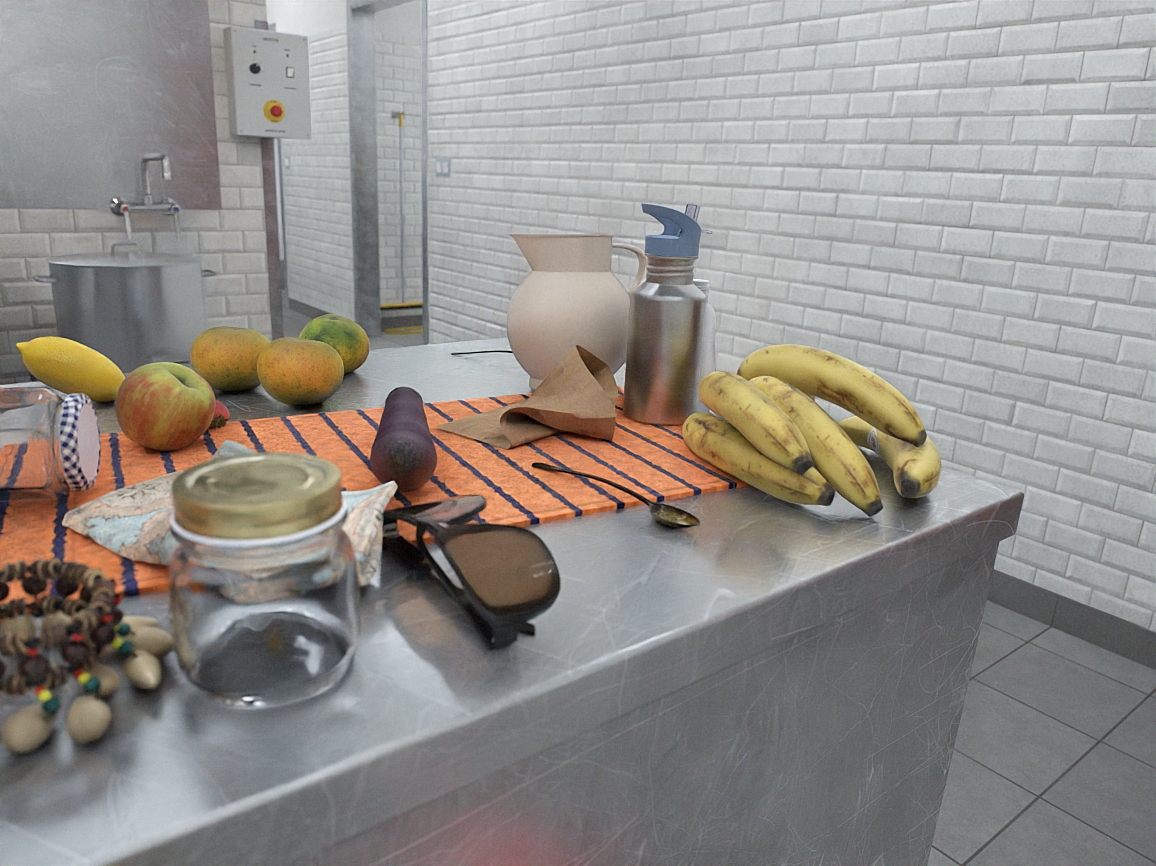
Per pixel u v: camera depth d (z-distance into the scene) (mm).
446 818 392
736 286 3037
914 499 654
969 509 639
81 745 335
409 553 504
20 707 356
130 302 2230
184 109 2727
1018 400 2294
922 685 686
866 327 2638
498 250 4240
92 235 2663
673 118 3158
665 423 800
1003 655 2148
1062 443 2217
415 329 6189
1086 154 2065
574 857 460
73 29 2484
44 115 2497
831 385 687
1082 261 2111
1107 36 1987
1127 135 1987
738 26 2854
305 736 348
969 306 2364
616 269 3546
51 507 551
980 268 2323
